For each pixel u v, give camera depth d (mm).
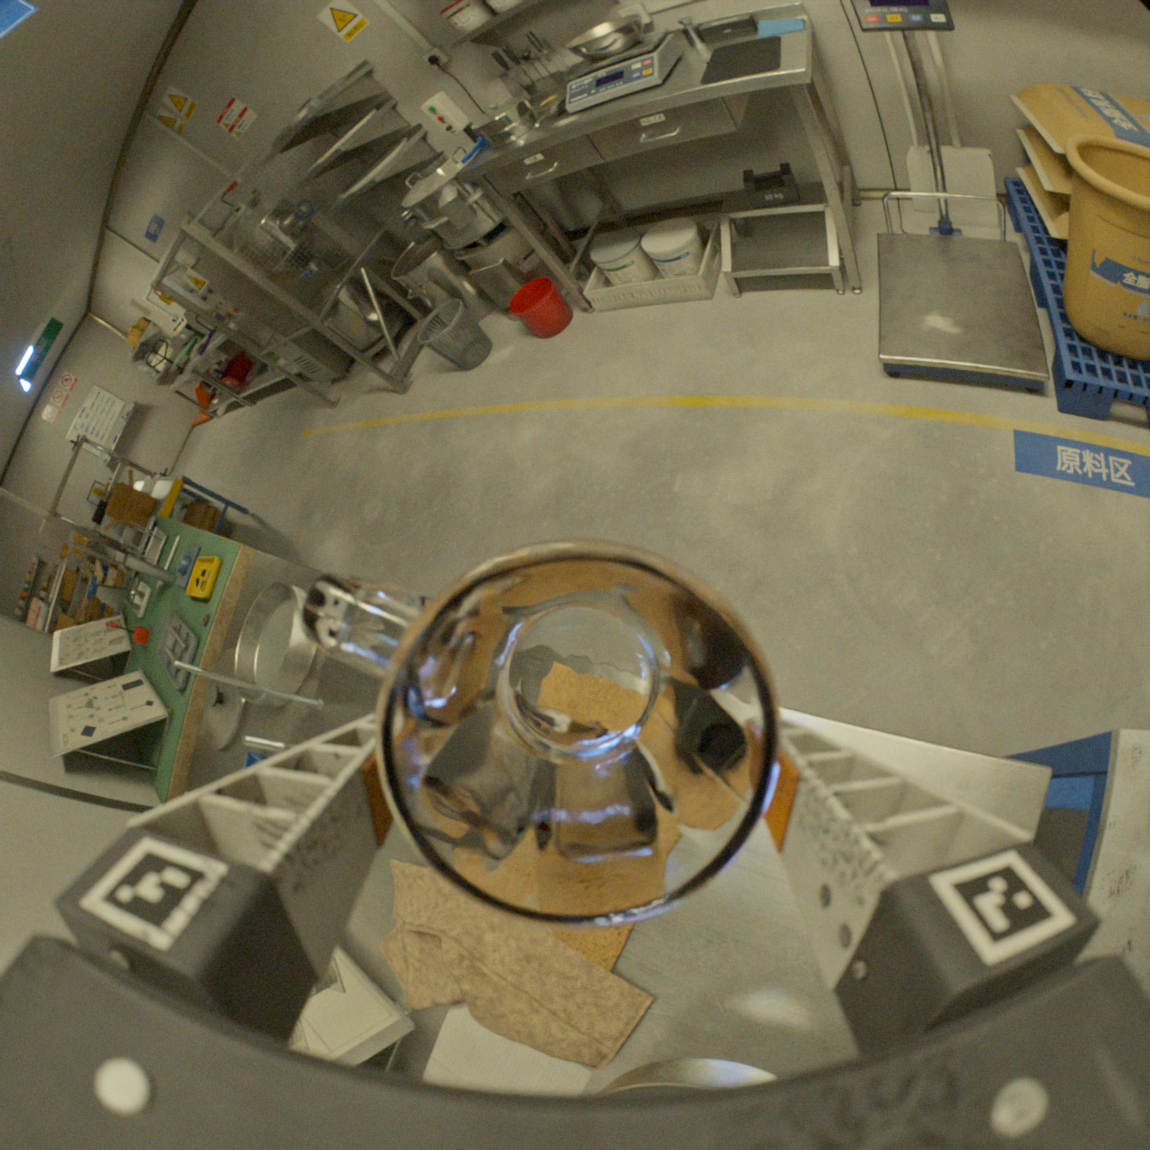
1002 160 951
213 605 1005
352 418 2795
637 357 1752
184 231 1444
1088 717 711
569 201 2071
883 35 765
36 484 4238
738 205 1435
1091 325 707
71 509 4727
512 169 1337
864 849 65
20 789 594
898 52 799
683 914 358
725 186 1711
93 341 4448
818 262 1331
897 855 71
